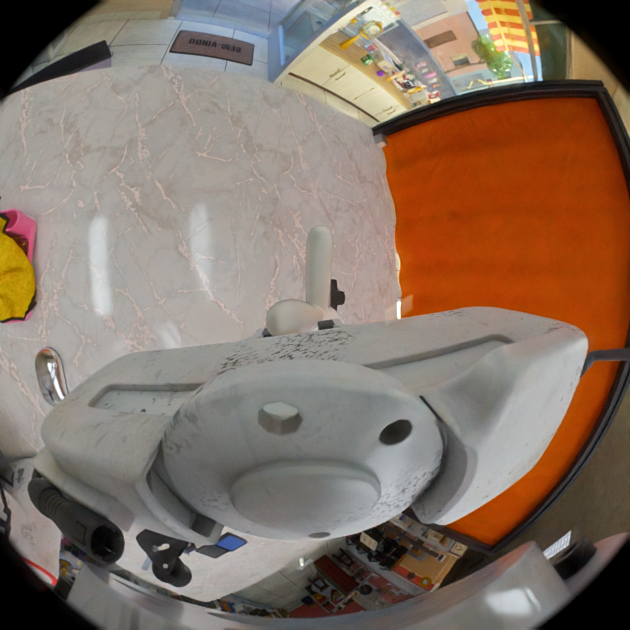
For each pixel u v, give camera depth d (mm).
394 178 616
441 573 1420
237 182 342
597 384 216
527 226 347
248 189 359
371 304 636
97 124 132
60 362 168
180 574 154
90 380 52
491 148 340
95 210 189
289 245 436
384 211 639
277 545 512
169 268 294
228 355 72
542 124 189
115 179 198
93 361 216
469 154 398
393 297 714
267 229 399
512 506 391
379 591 2179
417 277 665
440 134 443
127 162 202
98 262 211
